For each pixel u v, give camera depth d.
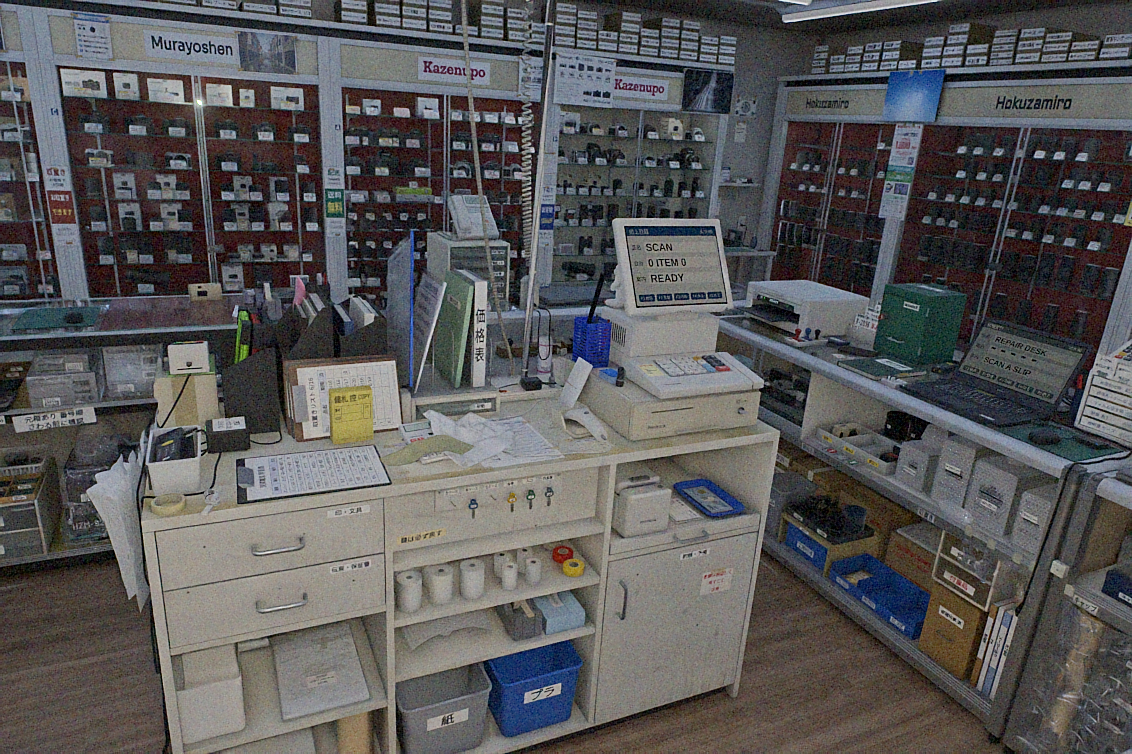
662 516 2.052
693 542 2.107
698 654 2.261
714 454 2.372
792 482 3.341
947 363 2.801
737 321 3.454
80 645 2.449
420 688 2.111
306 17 4.030
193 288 3.078
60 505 3.053
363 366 1.921
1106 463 2.038
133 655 2.419
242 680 1.879
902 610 2.746
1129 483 1.995
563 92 4.739
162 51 3.827
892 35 5.386
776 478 3.302
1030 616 2.125
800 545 3.079
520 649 1.970
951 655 2.435
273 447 1.813
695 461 2.472
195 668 1.869
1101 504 2.012
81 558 2.801
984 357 2.569
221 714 1.689
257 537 1.567
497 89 4.593
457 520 1.828
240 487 1.606
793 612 2.852
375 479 1.676
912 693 2.466
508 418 2.081
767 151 6.101
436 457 1.787
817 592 2.988
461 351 2.060
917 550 2.879
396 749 2.028
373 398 1.929
